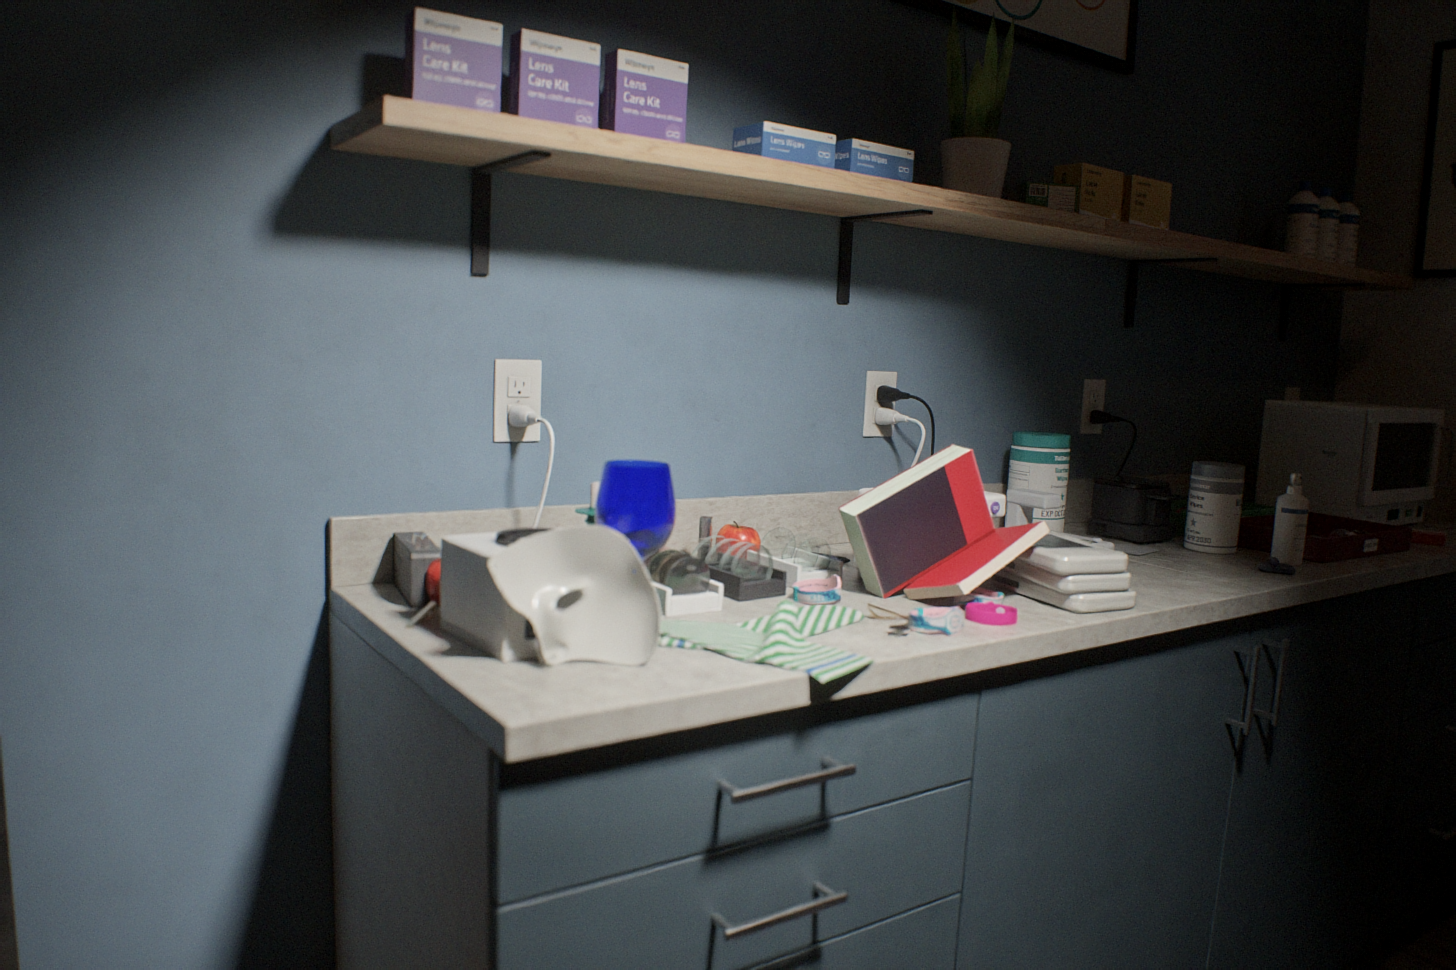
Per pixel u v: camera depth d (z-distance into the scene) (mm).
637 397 1624
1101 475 2299
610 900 1038
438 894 1095
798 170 1464
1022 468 1983
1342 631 1850
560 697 1004
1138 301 2294
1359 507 2250
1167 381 2393
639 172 1416
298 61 1288
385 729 1216
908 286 1907
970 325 2009
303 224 1318
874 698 1205
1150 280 2309
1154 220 2073
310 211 1321
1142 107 2218
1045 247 2100
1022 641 1308
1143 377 2339
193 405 1274
